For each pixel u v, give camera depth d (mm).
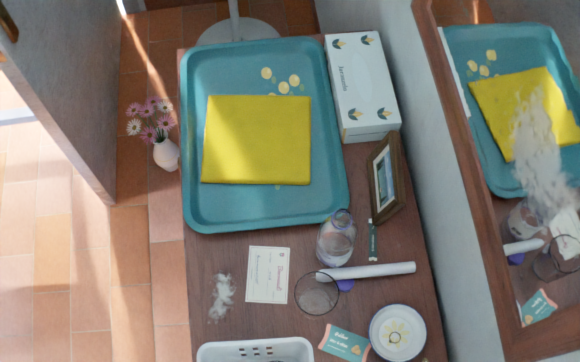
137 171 1994
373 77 1070
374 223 998
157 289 1812
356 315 943
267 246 995
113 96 2045
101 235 1889
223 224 982
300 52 1170
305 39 1156
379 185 1009
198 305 949
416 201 1092
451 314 932
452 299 920
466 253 833
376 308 948
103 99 1895
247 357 895
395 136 959
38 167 2001
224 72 1149
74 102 1562
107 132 1913
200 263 981
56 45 1430
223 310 946
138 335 1745
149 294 1804
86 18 1741
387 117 1032
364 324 936
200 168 1055
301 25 2281
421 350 893
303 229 1009
